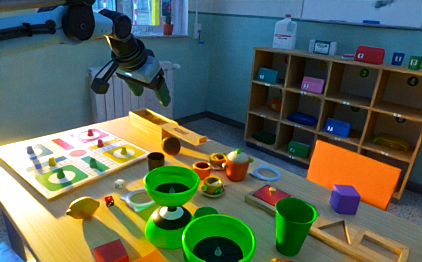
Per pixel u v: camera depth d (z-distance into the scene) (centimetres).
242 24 286.8
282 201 60.6
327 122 221.8
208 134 301.0
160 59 273.7
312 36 243.8
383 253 60.8
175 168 64.4
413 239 66.4
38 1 32.6
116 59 55.3
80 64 217.0
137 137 110.8
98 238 60.6
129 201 71.4
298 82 248.9
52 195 71.3
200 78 324.6
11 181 77.6
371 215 74.1
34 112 202.0
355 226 66.9
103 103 227.6
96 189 77.1
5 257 59.6
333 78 215.0
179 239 59.2
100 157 91.4
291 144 247.7
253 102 265.8
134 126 121.1
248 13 279.2
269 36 270.6
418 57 176.0
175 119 313.5
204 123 330.8
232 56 304.8
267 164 97.2
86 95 228.0
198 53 310.3
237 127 322.7
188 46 296.2
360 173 111.5
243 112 313.4
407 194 215.7
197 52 308.7
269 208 71.7
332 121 220.2
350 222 68.2
